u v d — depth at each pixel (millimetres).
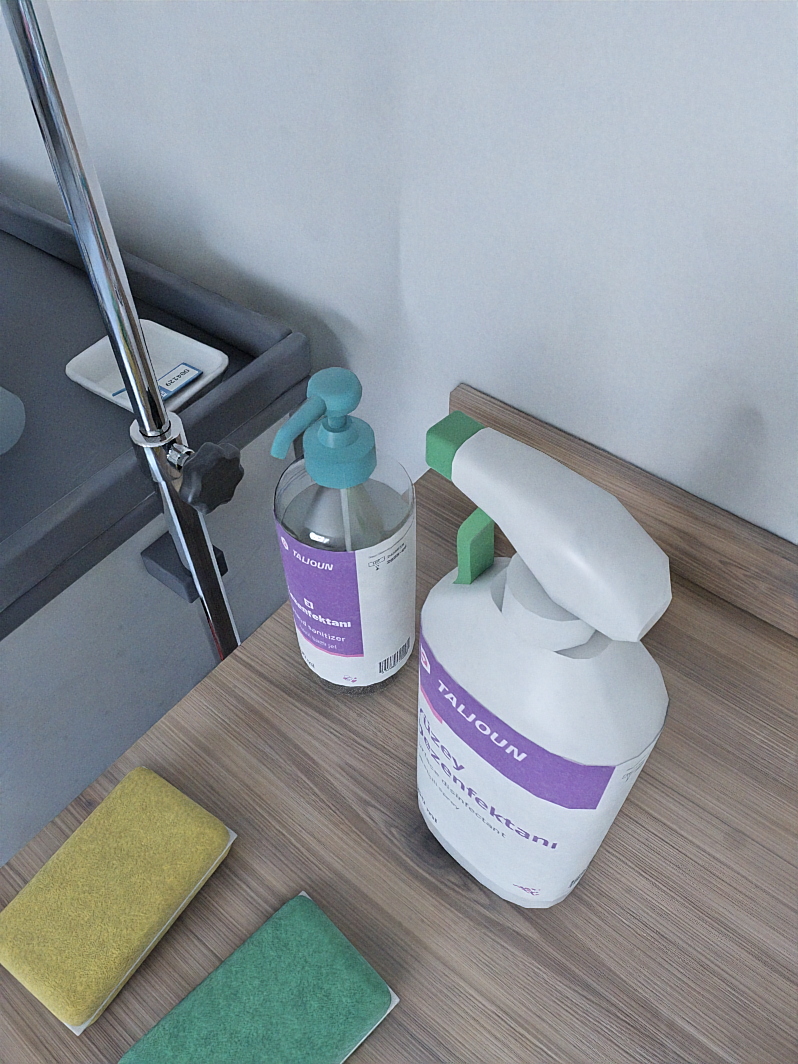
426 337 590
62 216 834
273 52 513
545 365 532
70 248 714
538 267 487
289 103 532
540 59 404
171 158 653
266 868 423
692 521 509
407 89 466
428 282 554
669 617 524
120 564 577
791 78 336
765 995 378
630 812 440
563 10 380
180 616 669
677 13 349
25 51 309
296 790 451
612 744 264
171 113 617
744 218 388
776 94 344
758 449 465
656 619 239
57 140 337
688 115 374
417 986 384
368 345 640
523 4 391
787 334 410
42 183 818
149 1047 343
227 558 686
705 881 414
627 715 264
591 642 265
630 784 300
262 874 421
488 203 481
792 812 437
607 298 468
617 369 496
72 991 358
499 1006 378
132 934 375
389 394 662
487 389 583
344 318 638
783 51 332
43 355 645
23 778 599
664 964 388
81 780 662
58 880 391
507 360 552
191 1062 339
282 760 463
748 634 515
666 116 381
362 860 425
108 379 620
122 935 374
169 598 645
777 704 481
